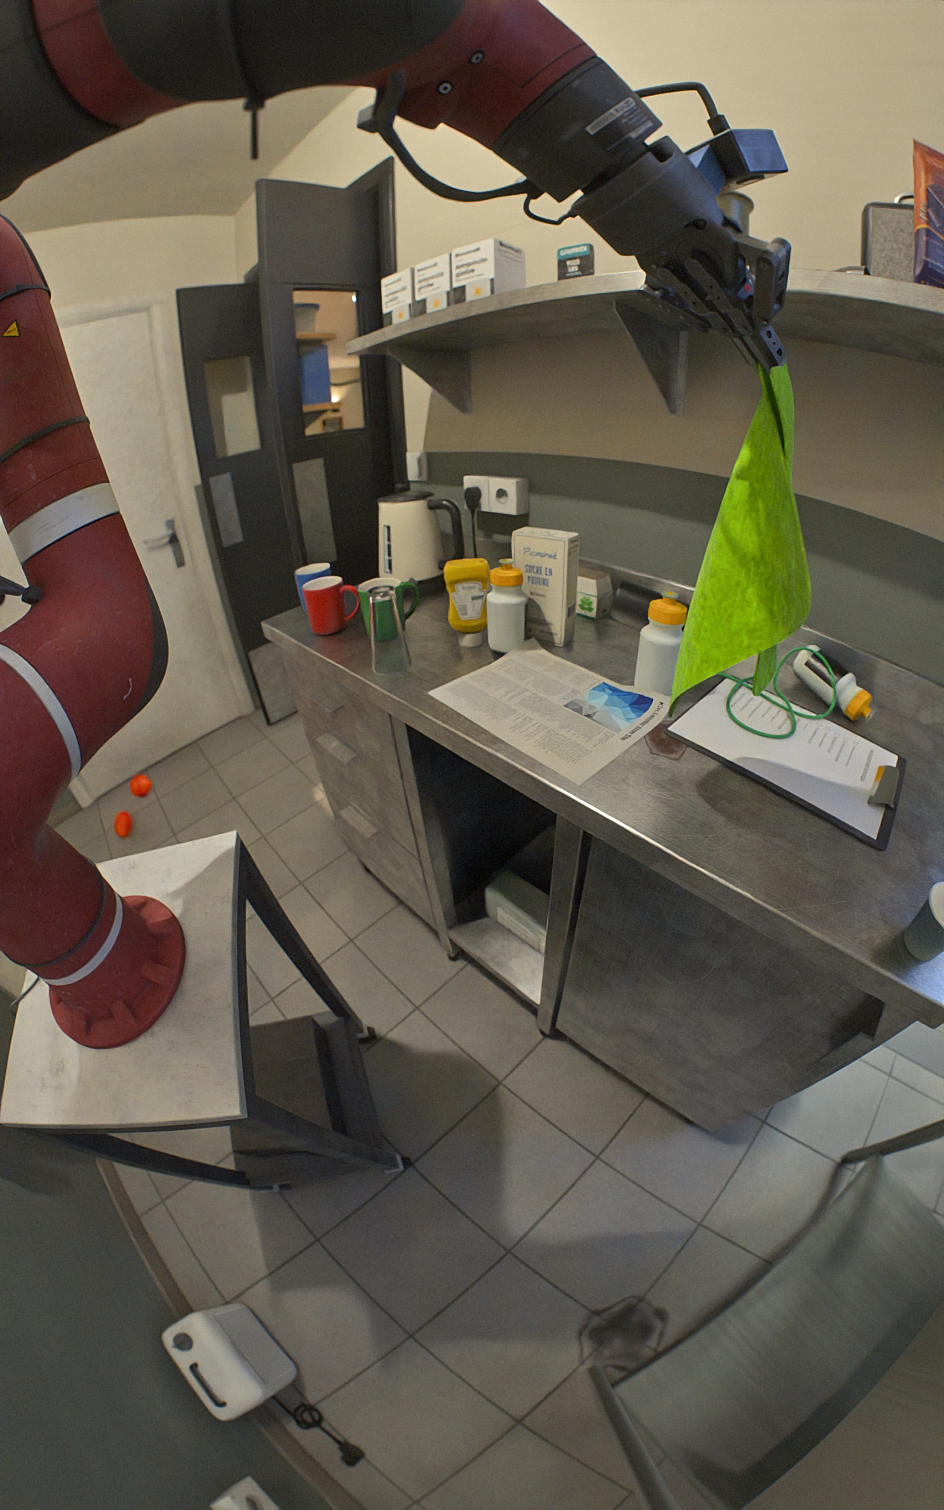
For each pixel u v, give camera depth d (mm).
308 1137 432
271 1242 643
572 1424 337
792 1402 247
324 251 707
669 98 265
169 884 515
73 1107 276
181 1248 575
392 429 1115
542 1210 756
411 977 1246
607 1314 546
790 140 237
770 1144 814
